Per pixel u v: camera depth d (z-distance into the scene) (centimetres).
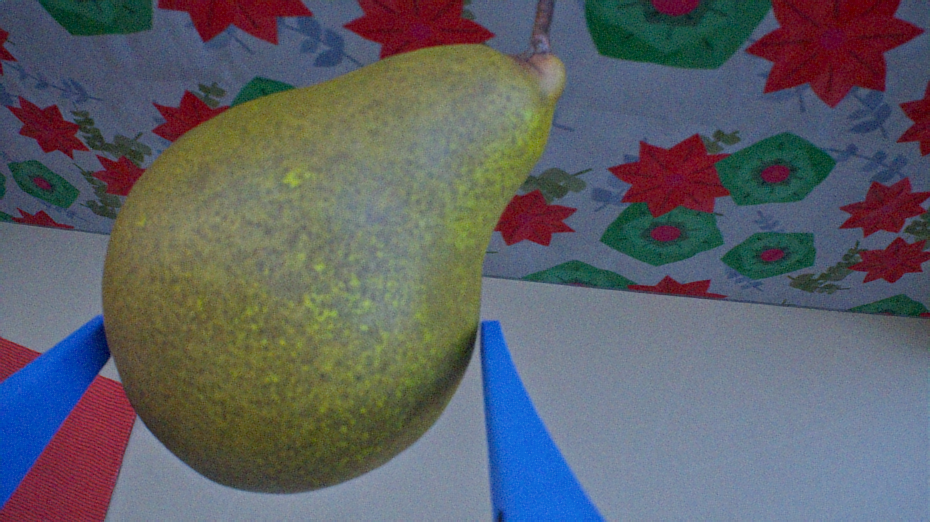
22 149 38.6
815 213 36.4
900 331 47.0
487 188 10.9
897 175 31.9
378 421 10.2
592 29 26.6
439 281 10.6
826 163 32.1
